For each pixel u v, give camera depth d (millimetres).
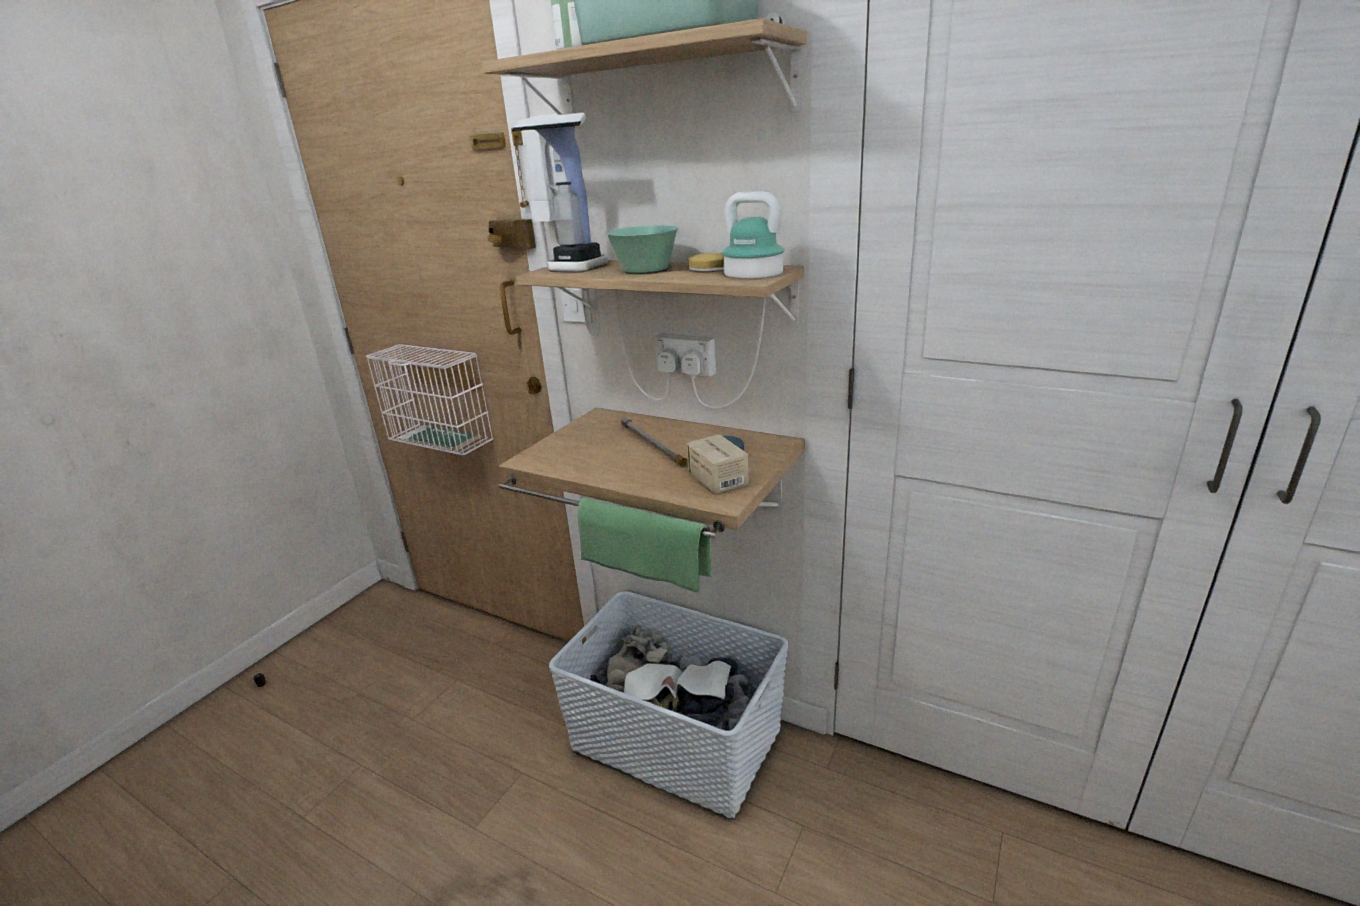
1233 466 1186
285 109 1958
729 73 1327
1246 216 1041
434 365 1899
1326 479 1126
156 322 1933
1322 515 1149
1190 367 1163
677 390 1697
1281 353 1088
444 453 2258
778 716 1921
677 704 1758
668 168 1469
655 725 1666
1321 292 1033
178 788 1880
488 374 2003
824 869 1572
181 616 2118
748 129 1354
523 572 2315
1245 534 1220
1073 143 1112
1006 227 1210
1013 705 1604
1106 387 1240
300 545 2447
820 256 1389
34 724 1812
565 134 1385
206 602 2181
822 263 1393
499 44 1527
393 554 2680
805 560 1720
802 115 1294
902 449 1478
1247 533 1218
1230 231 1061
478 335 1957
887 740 1838
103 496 1883
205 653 2201
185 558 2103
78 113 1696
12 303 1644
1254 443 1157
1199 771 1444
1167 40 1002
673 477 1435
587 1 1175
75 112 1690
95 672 1927
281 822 1766
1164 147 1056
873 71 1209
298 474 2398
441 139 1734
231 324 2118
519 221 1678
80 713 1907
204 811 1807
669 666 1864
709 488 1371
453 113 1683
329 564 2565
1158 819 1539
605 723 1781
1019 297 1246
